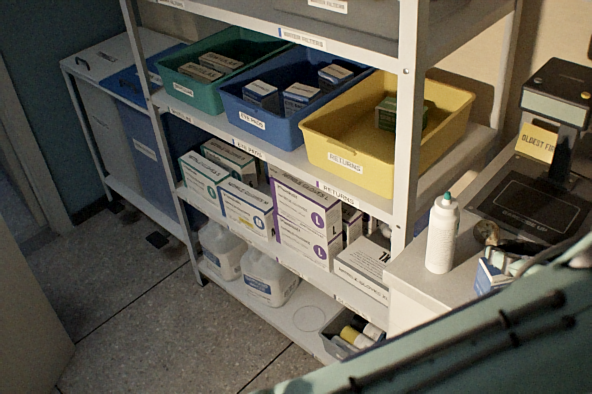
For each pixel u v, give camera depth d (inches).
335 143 46.50
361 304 56.89
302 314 75.77
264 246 65.12
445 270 39.32
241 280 81.87
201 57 65.16
